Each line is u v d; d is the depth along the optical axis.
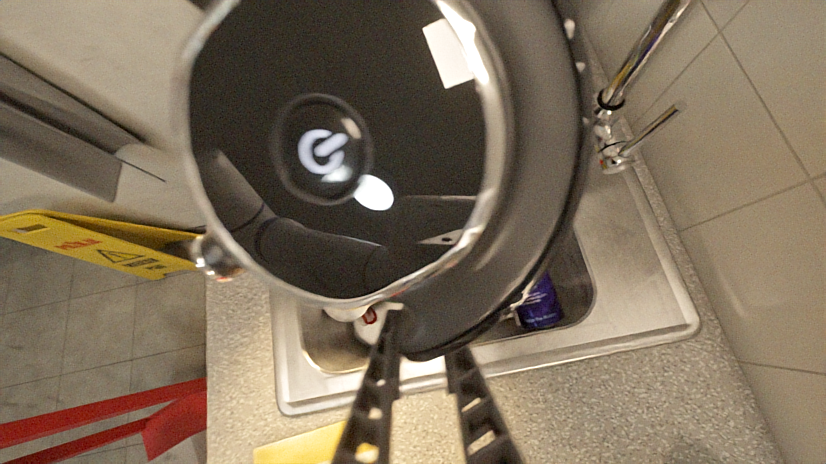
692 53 0.318
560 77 0.069
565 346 0.367
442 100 0.064
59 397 1.359
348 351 0.494
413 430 0.363
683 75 0.333
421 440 0.360
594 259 0.389
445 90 0.064
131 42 0.613
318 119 0.072
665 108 0.365
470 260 0.078
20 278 1.538
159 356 1.358
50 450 0.886
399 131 0.068
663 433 0.337
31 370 1.406
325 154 0.074
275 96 0.073
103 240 1.080
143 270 1.345
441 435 0.359
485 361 0.372
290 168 0.077
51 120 0.713
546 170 0.073
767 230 0.284
